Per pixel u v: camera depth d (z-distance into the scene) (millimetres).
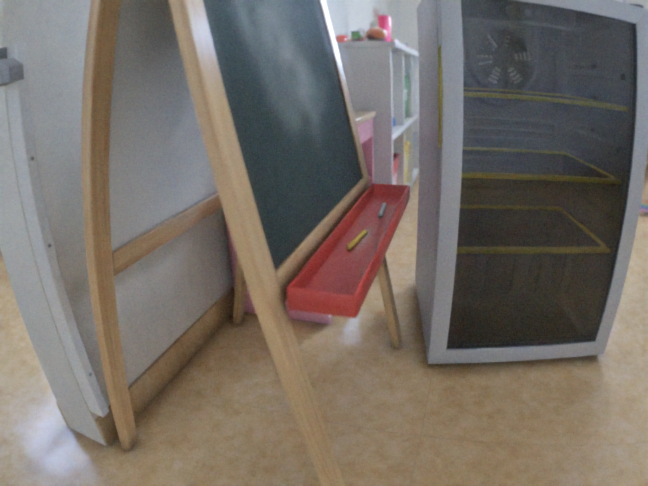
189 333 1049
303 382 546
